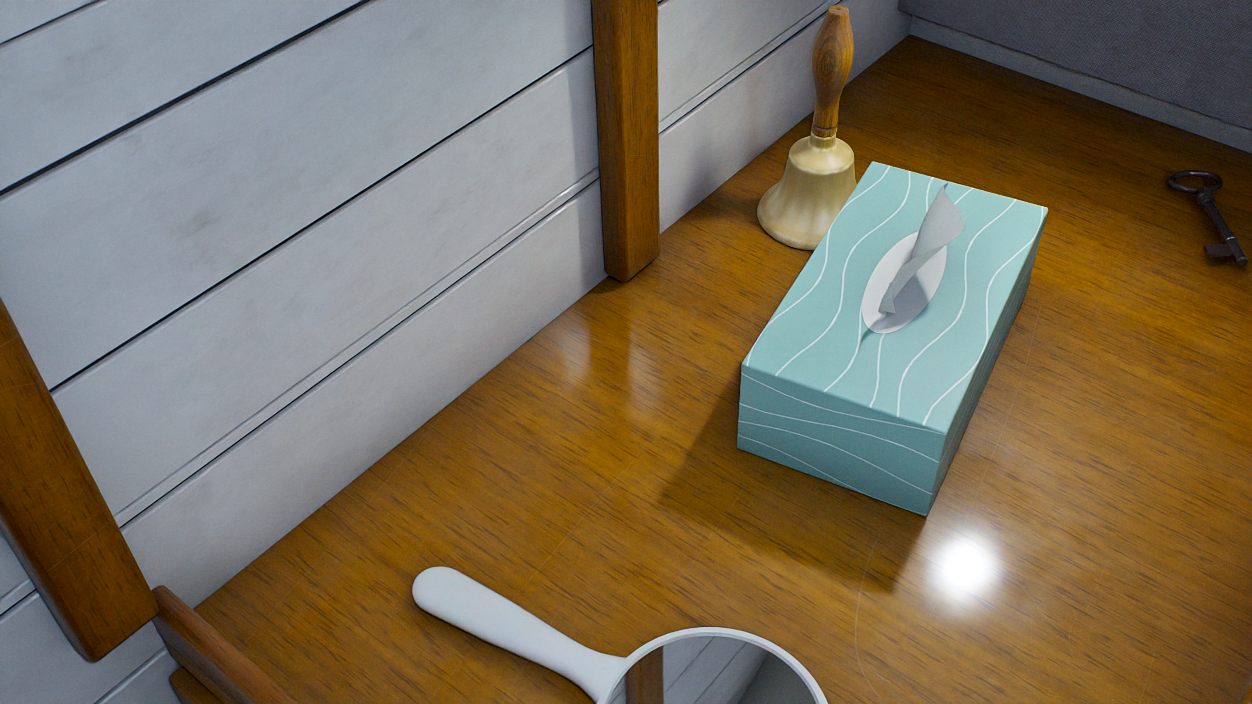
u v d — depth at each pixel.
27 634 0.565
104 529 0.547
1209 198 0.857
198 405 0.587
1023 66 0.996
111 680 0.623
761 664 0.603
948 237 0.686
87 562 0.548
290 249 0.590
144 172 0.506
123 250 0.514
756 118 0.900
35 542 0.520
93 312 0.516
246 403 0.612
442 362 0.727
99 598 0.563
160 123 0.501
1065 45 0.929
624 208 0.774
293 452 0.656
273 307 0.598
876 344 0.676
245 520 0.650
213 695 0.639
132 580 0.575
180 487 0.604
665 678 0.599
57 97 0.461
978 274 0.716
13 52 0.440
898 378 0.657
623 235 0.788
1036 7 0.926
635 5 0.688
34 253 0.482
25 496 0.505
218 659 0.588
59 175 0.476
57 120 0.465
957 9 0.971
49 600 0.547
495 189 0.694
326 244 0.607
